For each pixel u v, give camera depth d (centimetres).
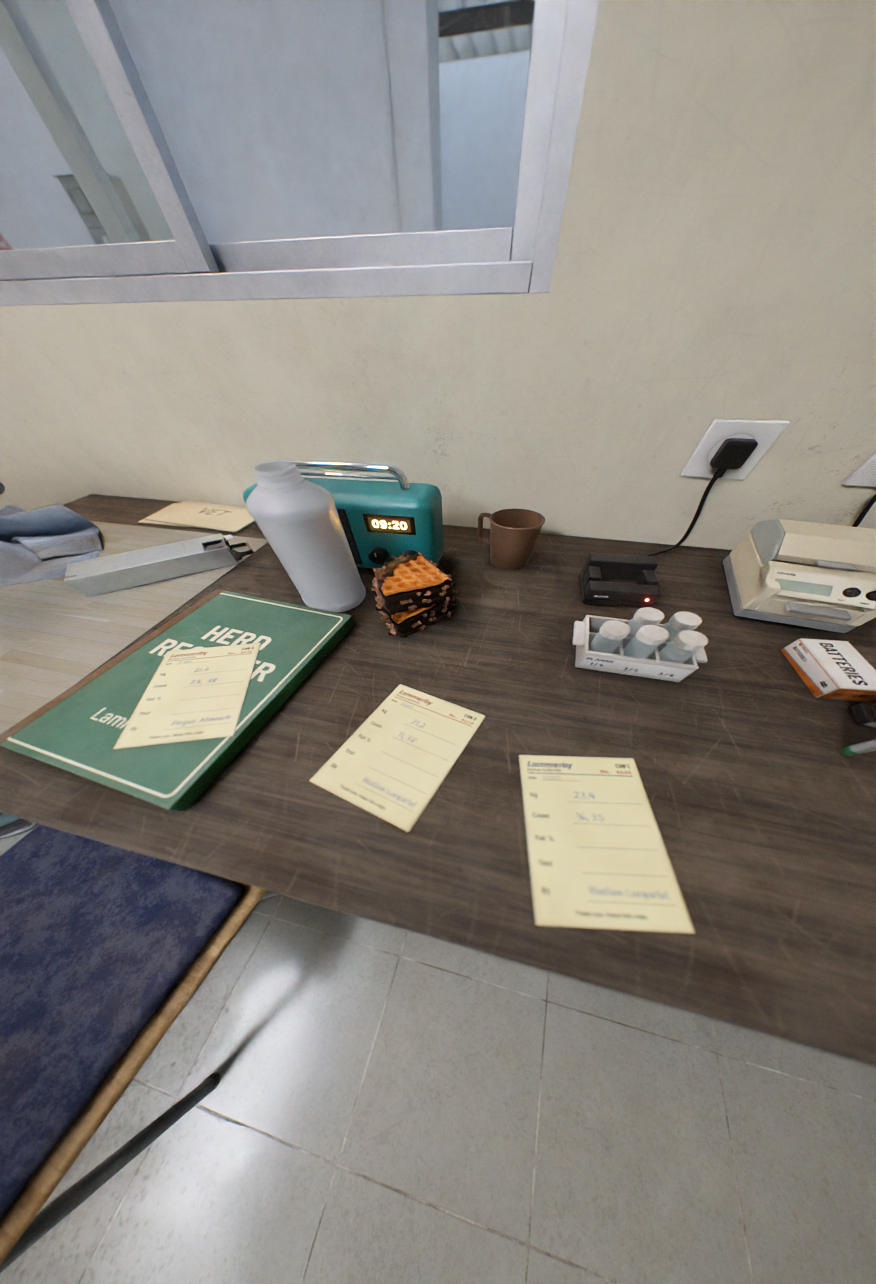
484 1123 57.6
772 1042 63.4
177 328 47.7
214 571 56.1
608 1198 52.7
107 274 49.5
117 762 30.8
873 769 31.3
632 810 29.0
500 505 61.1
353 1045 63.9
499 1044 63.7
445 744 33.6
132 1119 58.4
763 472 47.8
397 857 26.9
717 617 46.4
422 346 43.6
